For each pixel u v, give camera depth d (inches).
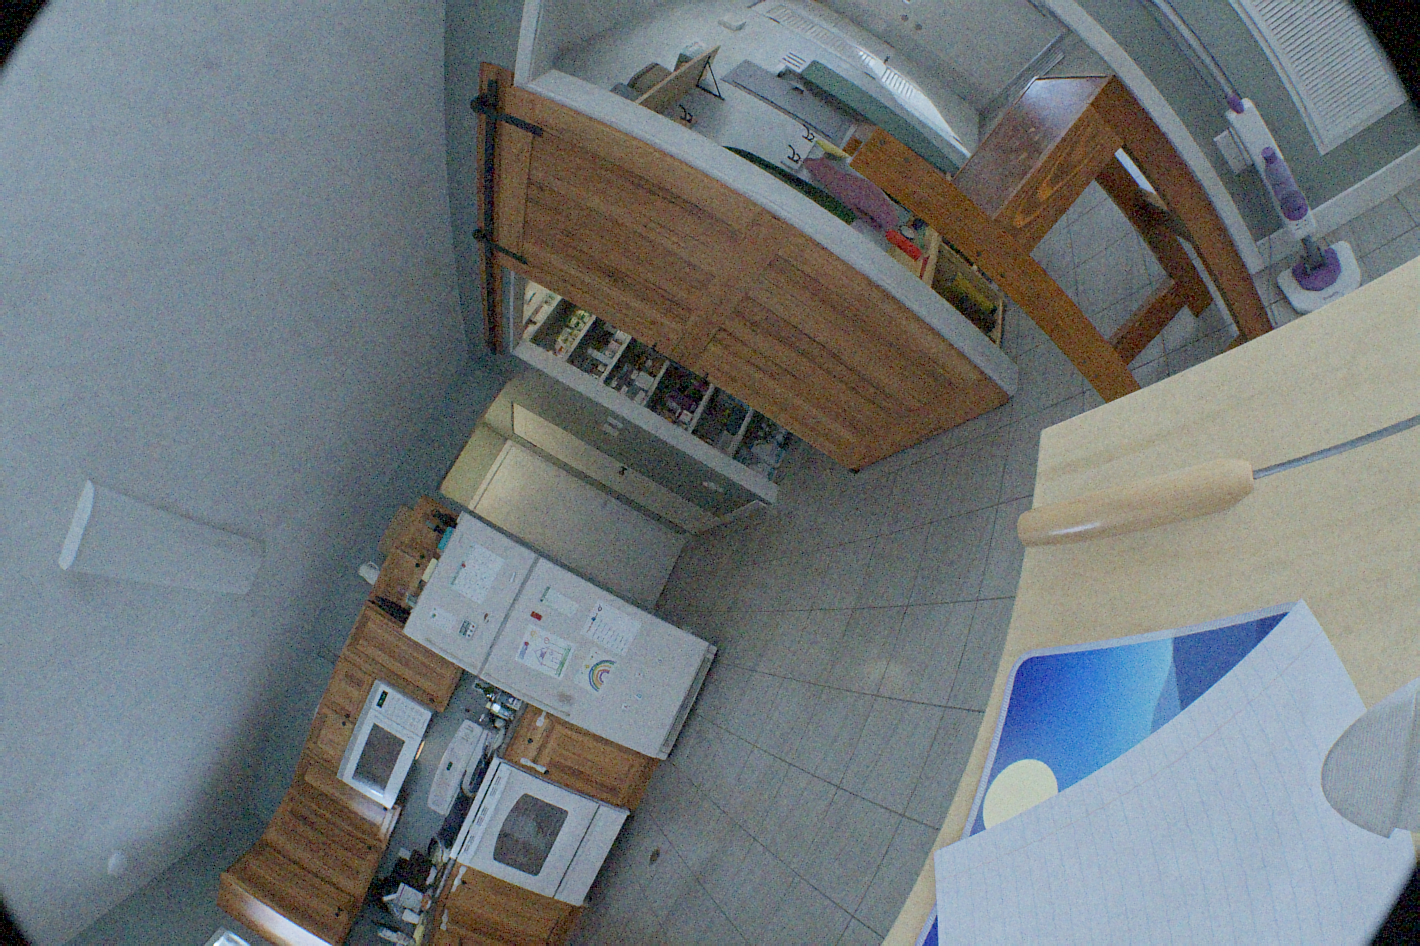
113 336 24.04
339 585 115.41
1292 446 4.34
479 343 129.20
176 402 38.04
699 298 77.62
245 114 26.24
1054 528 8.35
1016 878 5.79
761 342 81.01
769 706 84.95
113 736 31.99
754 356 85.10
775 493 141.13
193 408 41.76
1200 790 3.79
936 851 7.74
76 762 22.00
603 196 64.91
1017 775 7.28
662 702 108.46
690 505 172.12
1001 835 6.70
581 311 148.73
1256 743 3.28
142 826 36.21
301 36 25.22
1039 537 8.75
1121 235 51.20
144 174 18.62
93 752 26.45
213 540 52.73
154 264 25.82
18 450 14.18
